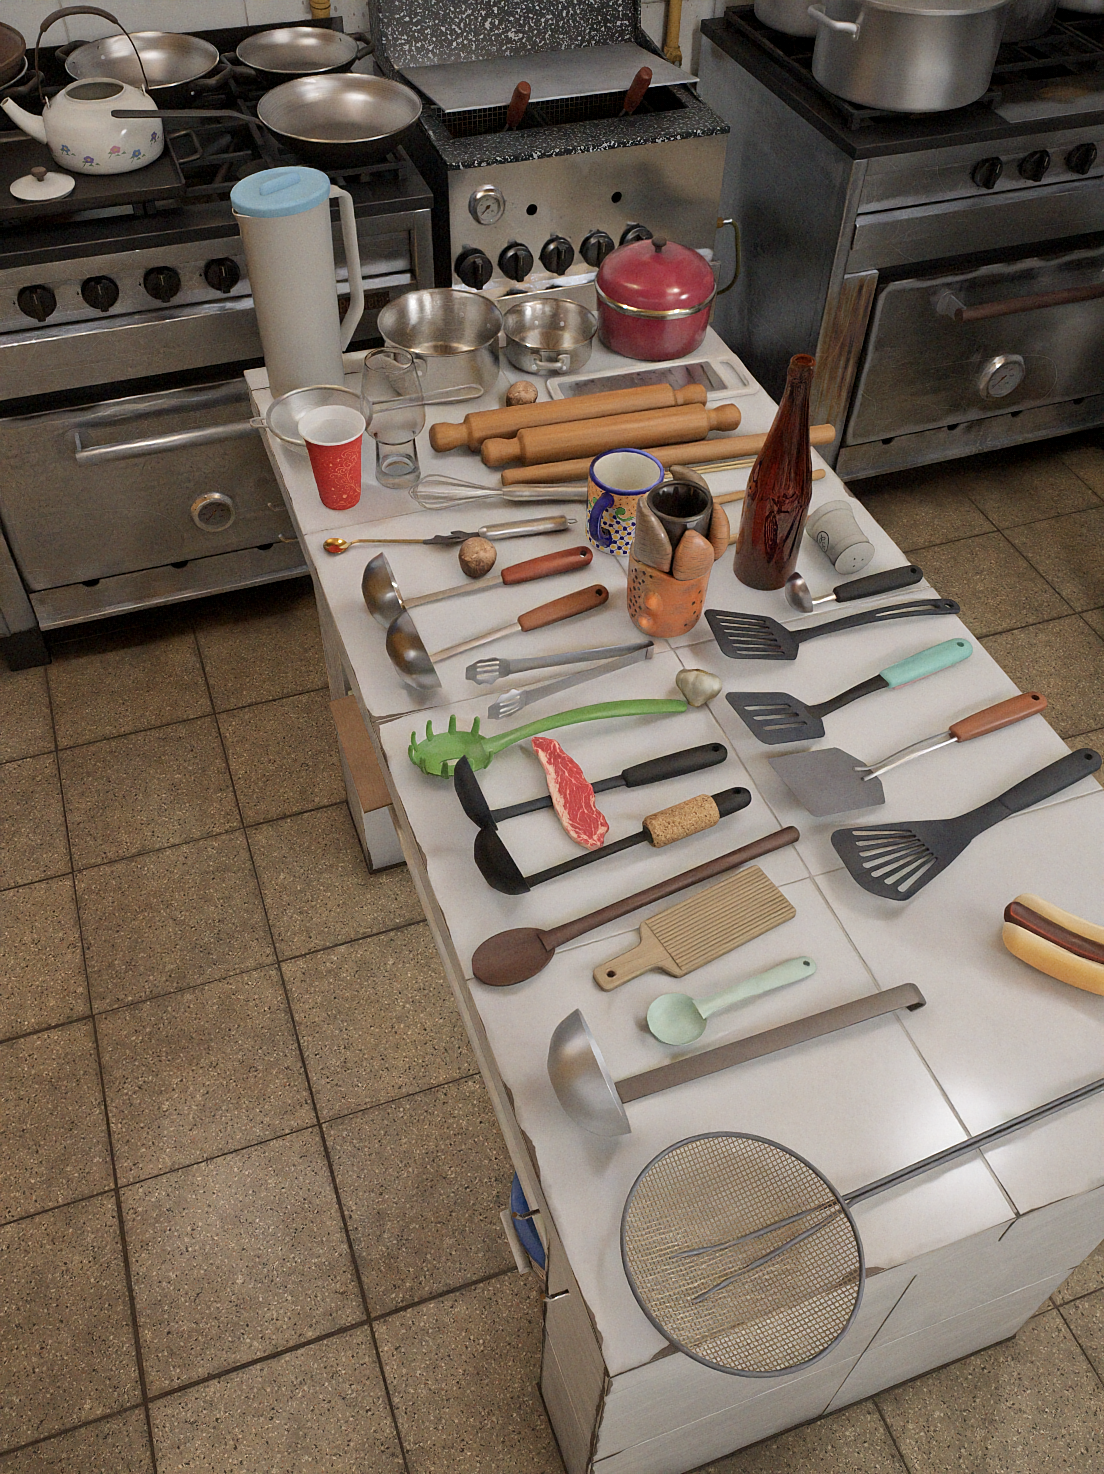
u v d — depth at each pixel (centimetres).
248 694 249.1
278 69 235.9
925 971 112.8
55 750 238.5
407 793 125.5
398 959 209.0
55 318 207.1
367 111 219.7
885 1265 95.4
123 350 210.8
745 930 114.1
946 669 138.8
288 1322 170.4
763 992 111.1
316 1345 168.5
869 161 226.7
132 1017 200.8
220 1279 174.0
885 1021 109.4
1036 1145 102.0
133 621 262.7
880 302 251.0
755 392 174.7
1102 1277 176.5
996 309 254.0
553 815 123.9
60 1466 158.3
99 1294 172.3
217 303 213.7
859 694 134.5
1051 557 282.7
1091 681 256.3
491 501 157.5
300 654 257.0
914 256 248.0
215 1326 169.9
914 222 239.1
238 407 226.6
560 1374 142.5
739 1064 106.3
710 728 132.2
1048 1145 102.1
